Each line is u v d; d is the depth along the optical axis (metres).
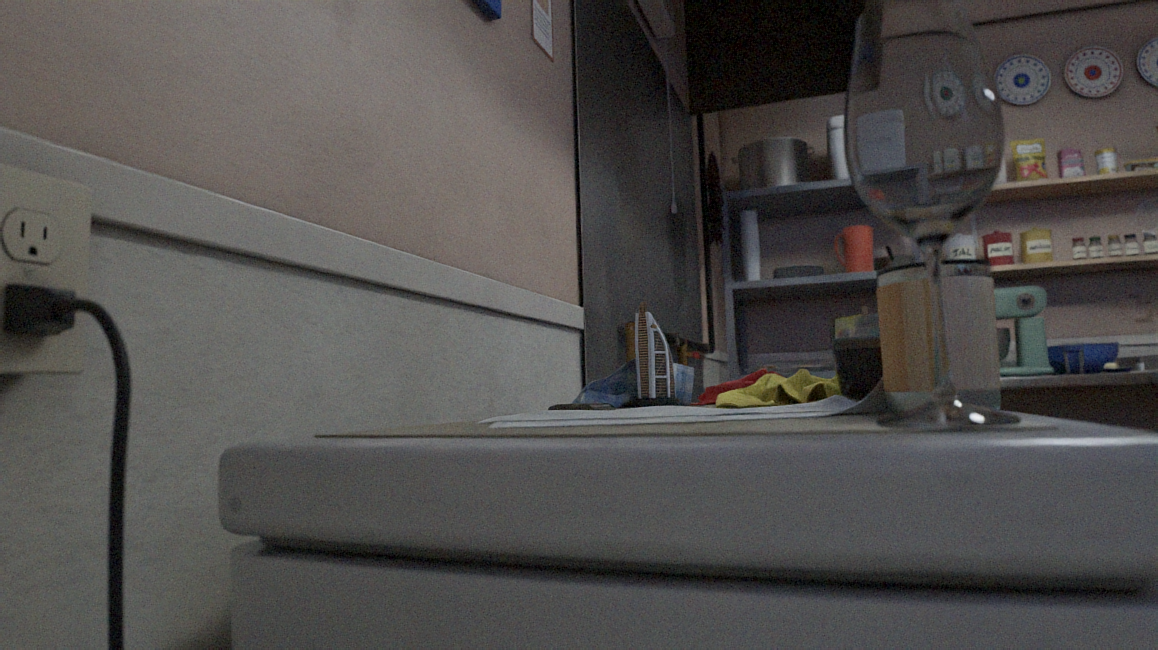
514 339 1.073
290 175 0.634
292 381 0.622
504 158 1.078
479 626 0.343
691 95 2.674
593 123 1.485
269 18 0.617
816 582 0.312
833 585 0.306
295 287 0.633
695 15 2.695
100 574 0.439
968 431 0.327
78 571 0.425
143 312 0.484
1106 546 0.254
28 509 0.399
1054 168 3.014
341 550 0.400
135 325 0.478
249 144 0.588
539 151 1.217
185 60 0.528
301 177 0.648
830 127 2.950
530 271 1.147
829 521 0.291
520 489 0.341
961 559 0.273
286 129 0.632
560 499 0.334
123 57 0.477
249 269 0.581
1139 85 2.913
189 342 0.520
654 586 0.317
